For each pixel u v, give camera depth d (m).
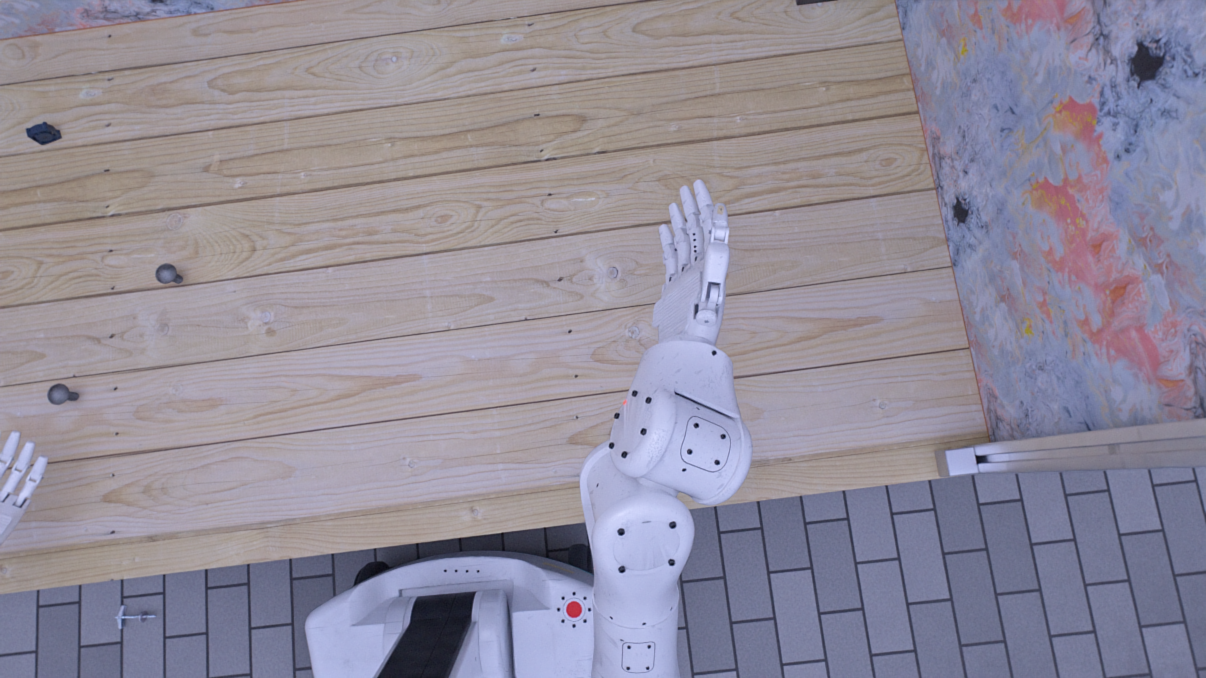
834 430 1.083
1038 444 0.879
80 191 1.186
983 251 1.024
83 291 1.157
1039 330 0.917
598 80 1.191
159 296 1.152
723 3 1.207
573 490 1.080
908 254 1.125
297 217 1.167
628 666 0.694
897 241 1.129
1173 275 0.695
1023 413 0.975
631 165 1.164
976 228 1.034
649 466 0.575
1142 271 0.733
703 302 0.634
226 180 1.182
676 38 1.199
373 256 1.152
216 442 1.109
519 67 1.199
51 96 1.217
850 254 1.128
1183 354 0.695
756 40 1.194
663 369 0.610
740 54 1.191
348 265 1.150
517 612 1.377
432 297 1.137
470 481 1.087
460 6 1.222
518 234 1.150
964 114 1.028
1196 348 0.679
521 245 1.147
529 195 1.161
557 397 1.104
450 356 1.120
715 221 0.638
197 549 1.082
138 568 1.080
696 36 1.199
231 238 1.164
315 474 1.096
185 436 1.112
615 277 1.133
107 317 1.148
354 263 1.151
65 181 1.190
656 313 0.709
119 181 1.187
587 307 1.126
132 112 1.208
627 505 0.588
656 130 1.173
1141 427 0.705
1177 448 0.675
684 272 0.707
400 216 1.162
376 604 1.424
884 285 1.118
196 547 1.083
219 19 1.232
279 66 1.213
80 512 1.097
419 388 1.113
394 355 1.123
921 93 1.146
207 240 1.165
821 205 1.142
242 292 1.148
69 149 1.200
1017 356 0.973
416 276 1.144
